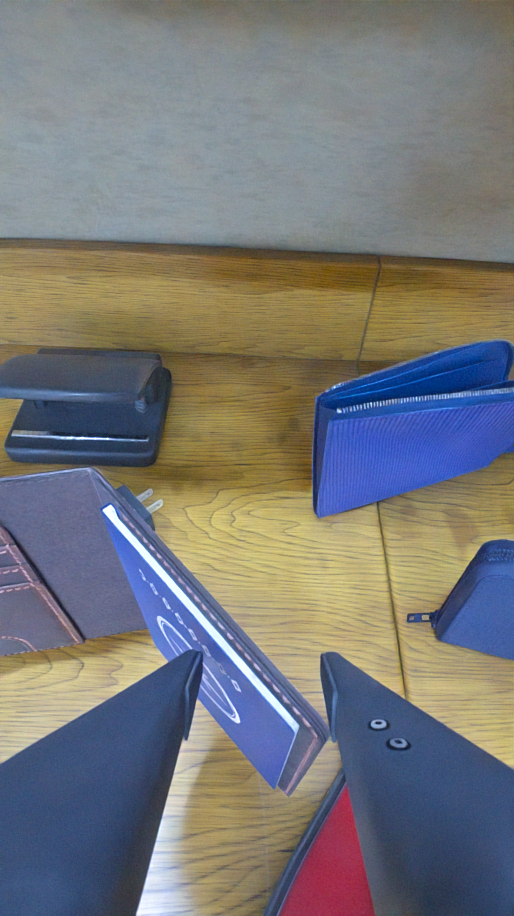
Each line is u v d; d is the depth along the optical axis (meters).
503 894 0.063
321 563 0.349
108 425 0.400
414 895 0.065
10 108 0.348
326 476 0.329
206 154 0.369
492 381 0.355
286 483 0.391
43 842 0.068
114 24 0.315
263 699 0.129
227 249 0.416
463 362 0.343
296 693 0.123
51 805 0.075
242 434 0.422
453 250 0.423
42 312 0.452
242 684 0.139
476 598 0.263
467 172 0.375
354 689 0.122
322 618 0.324
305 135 0.358
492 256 0.426
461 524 0.375
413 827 0.073
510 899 0.062
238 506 0.375
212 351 0.482
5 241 0.411
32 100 0.344
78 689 0.290
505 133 0.354
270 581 0.338
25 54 0.328
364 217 0.403
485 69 0.328
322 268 0.415
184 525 0.363
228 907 0.234
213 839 0.248
